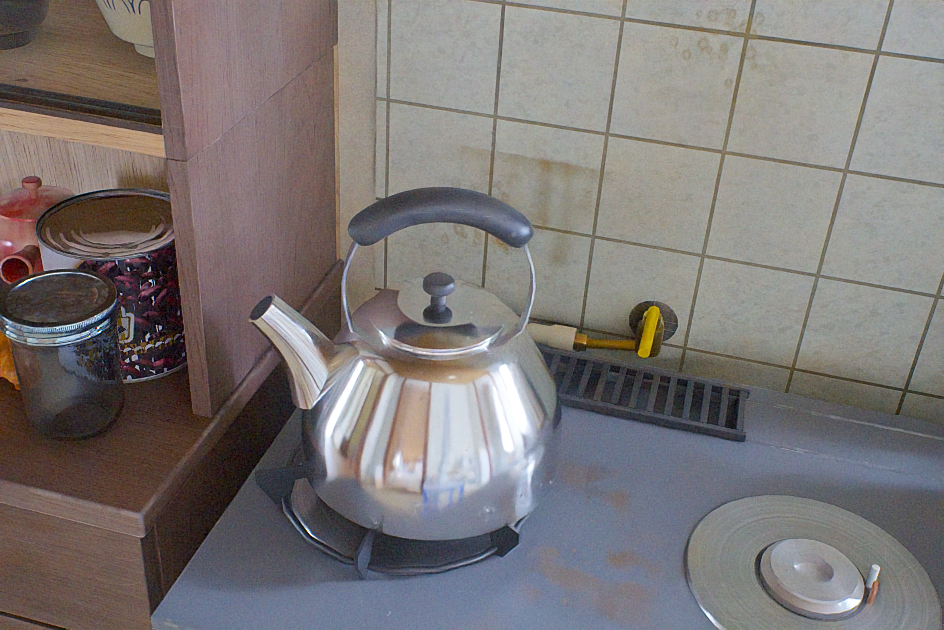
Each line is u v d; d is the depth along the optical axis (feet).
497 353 2.398
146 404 2.995
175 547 2.890
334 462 2.420
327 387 2.457
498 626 2.389
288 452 2.854
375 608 2.413
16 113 2.605
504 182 3.436
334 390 2.432
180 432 2.899
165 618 2.355
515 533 2.481
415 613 2.407
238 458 3.202
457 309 2.437
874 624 2.452
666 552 2.617
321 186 3.447
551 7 3.108
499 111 3.316
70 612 2.934
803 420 3.108
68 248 2.912
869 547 2.664
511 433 2.391
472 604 2.439
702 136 3.185
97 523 2.677
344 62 3.389
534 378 2.471
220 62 2.610
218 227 2.772
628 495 2.787
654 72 3.125
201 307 2.766
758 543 2.656
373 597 2.440
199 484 2.963
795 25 2.954
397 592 2.457
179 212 2.627
